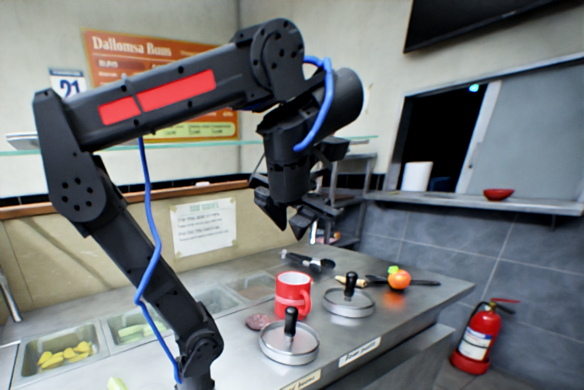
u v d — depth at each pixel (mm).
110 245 317
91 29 2234
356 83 298
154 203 846
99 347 624
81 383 496
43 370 596
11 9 1995
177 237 921
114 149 528
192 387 425
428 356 773
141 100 268
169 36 2518
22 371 539
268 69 270
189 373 401
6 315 757
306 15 2117
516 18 1239
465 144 3444
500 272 1486
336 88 299
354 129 2003
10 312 706
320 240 2107
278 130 309
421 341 769
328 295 706
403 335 759
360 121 1952
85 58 2288
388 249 1988
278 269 931
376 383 659
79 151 260
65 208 277
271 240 1130
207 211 941
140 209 832
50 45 2159
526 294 1419
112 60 2369
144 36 2418
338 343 550
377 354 720
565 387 1376
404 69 1651
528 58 1236
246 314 676
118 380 480
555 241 1291
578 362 1318
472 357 1551
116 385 460
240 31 260
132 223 318
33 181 2406
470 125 3362
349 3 1830
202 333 389
